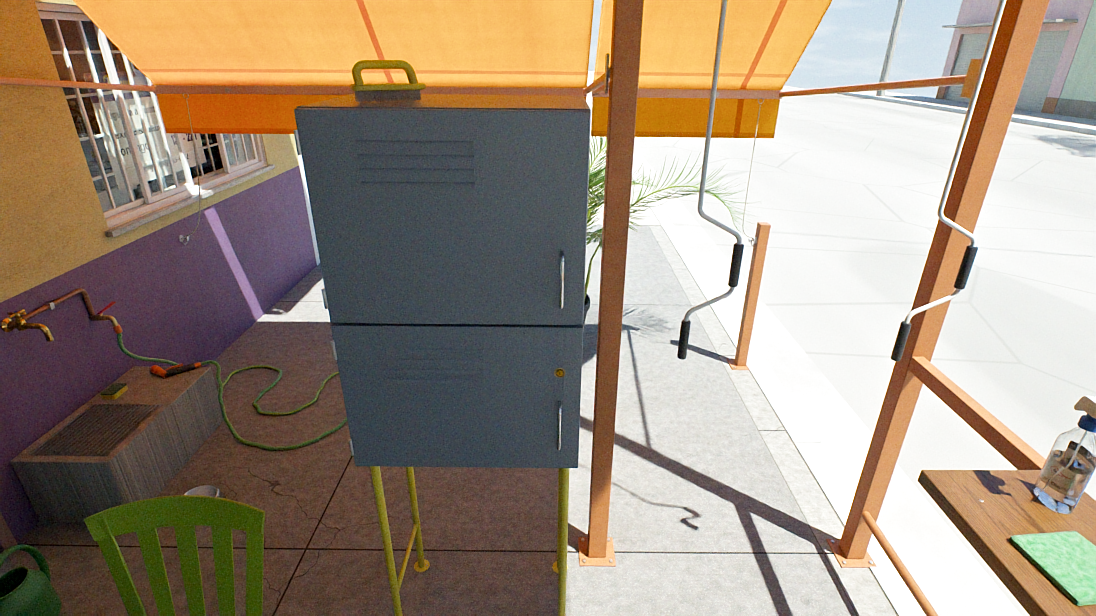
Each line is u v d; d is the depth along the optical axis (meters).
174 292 3.186
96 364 2.638
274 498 2.481
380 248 1.253
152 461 2.452
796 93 2.694
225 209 3.679
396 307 1.314
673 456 2.765
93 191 2.610
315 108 1.140
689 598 2.047
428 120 1.138
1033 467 1.348
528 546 2.256
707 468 2.687
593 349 3.745
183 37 2.606
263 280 4.177
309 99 2.943
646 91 2.901
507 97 1.395
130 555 2.192
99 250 2.649
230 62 2.757
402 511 2.420
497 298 1.304
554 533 2.318
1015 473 1.259
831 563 2.191
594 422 1.951
